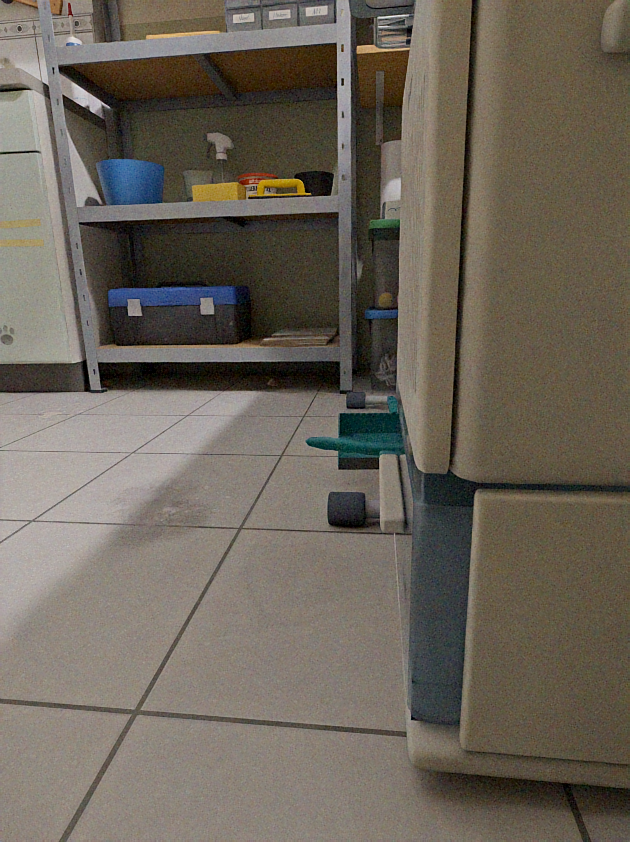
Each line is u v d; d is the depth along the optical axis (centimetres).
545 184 21.5
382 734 35.6
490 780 32.1
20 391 163.3
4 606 51.1
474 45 21.1
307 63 145.9
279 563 58.0
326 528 66.2
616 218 21.5
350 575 55.3
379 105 160.8
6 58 169.0
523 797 31.0
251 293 186.5
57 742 35.5
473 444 24.9
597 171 21.2
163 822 30.0
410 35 114.5
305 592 52.4
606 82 20.3
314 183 150.6
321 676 41.0
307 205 137.3
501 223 22.1
